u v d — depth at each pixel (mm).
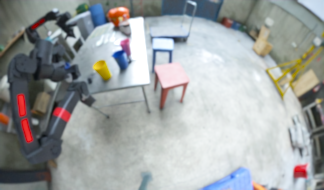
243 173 626
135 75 476
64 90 420
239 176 617
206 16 3078
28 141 74
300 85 1212
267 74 1719
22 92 72
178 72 874
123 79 462
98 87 435
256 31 2748
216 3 2460
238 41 2482
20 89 66
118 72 486
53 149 139
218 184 656
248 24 3025
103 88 433
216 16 3019
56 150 148
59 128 186
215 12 2862
